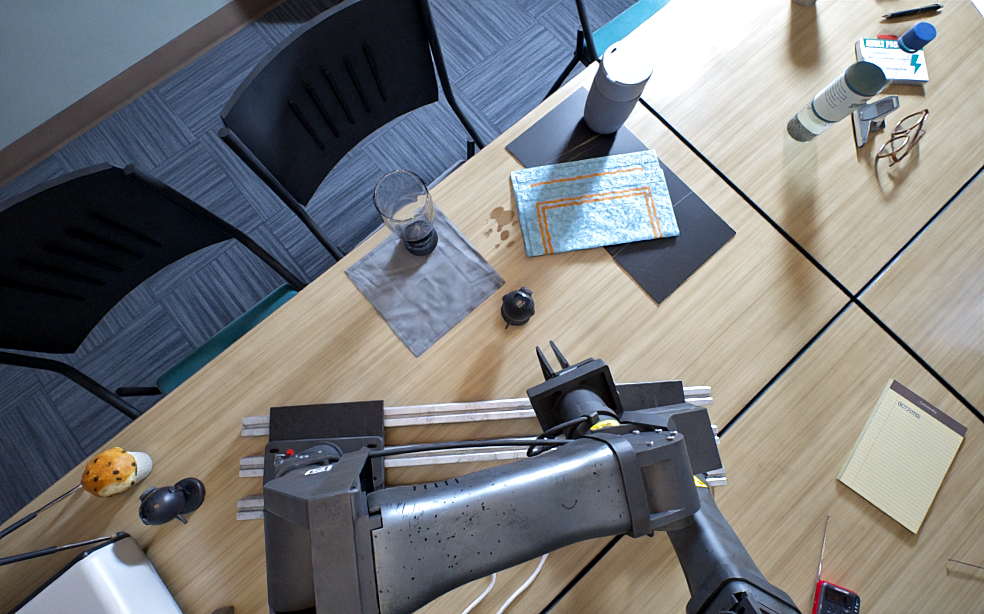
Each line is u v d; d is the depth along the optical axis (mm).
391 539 196
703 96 761
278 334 668
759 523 613
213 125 1574
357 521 194
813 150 739
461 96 1604
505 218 710
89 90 1482
